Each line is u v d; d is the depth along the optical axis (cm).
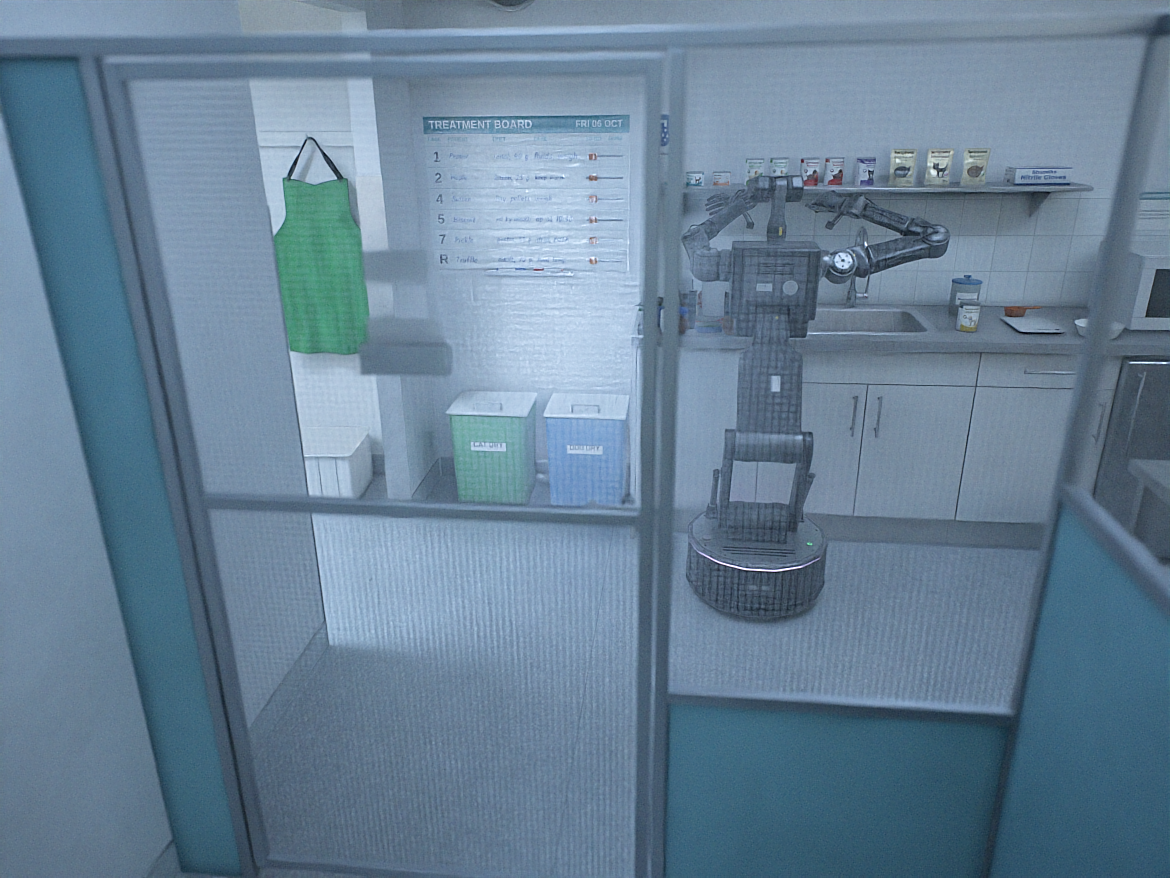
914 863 190.6
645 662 179.1
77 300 165.2
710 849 195.8
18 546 160.9
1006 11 341.0
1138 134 134.3
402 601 332.0
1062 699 154.6
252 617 250.1
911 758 180.9
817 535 324.8
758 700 179.1
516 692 280.4
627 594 334.7
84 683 180.0
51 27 165.6
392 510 173.0
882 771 182.9
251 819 207.4
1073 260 370.1
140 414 172.4
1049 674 160.1
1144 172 136.1
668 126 141.3
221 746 200.0
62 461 171.5
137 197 155.9
